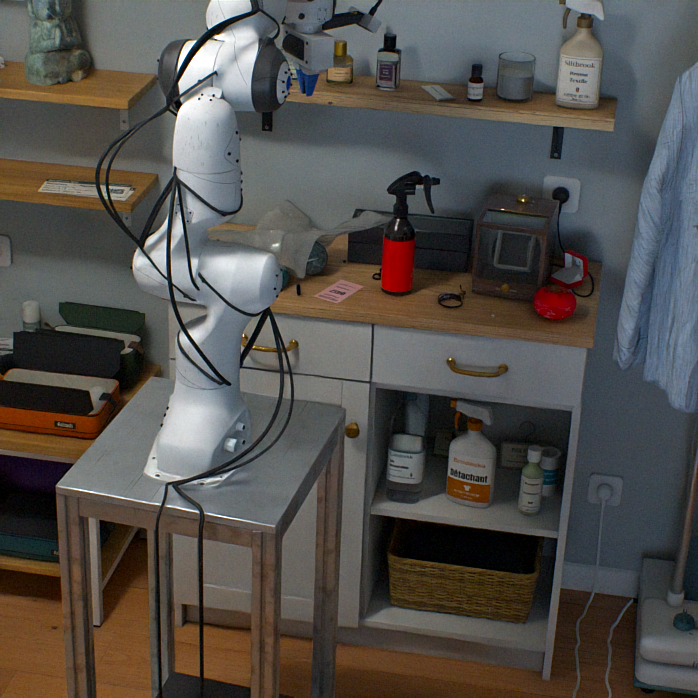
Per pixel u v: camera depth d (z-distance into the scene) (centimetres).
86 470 266.8
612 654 371.6
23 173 363.5
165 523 259.6
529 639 359.5
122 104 338.5
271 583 258.7
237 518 255.2
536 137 346.7
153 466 267.2
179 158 248.6
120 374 372.3
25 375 368.4
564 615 384.9
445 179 354.8
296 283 337.8
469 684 359.6
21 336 366.6
